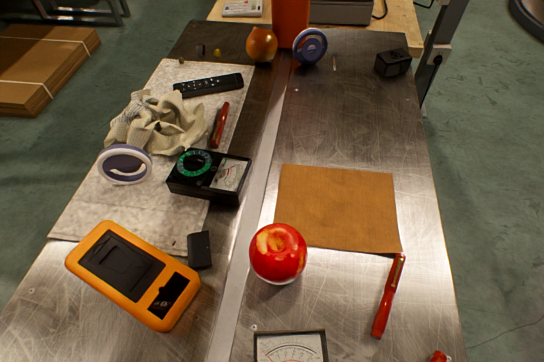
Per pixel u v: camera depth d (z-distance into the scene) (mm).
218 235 497
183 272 418
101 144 1681
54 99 1919
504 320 1122
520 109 1797
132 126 566
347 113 665
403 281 448
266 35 722
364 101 688
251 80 741
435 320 416
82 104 1886
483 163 1561
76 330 415
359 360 389
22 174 1564
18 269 1265
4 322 423
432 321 415
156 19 2512
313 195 538
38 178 1547
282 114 667
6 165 1602
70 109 1859
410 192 541
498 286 1195
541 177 1503
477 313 1137
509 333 1096
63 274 462
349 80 735
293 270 396
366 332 409
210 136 624
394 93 703
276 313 424
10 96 1773
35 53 2040
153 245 483
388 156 591
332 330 411
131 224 506
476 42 2233
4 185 1524
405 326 412
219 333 422
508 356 1054
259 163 601
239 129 641
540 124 1721
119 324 419
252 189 565
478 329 1105
